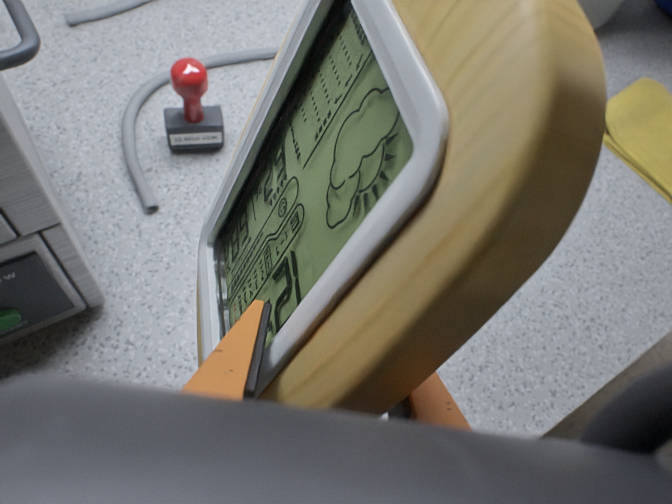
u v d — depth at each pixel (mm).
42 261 264
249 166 167
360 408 103
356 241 95
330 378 102
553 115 67
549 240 76
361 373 95
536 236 74
